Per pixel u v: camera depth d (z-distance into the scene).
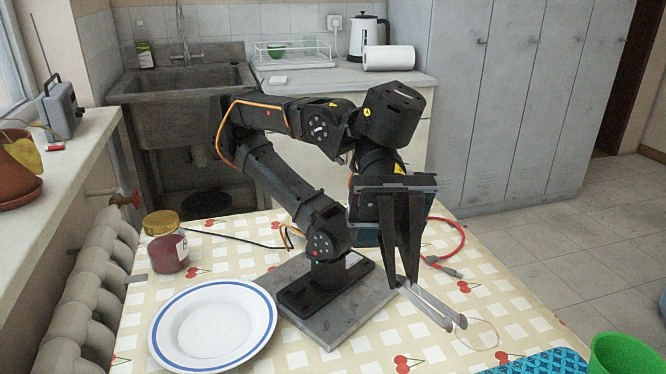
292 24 2.015
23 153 0.709
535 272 1.887
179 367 0.544
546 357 0.583
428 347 0.605
